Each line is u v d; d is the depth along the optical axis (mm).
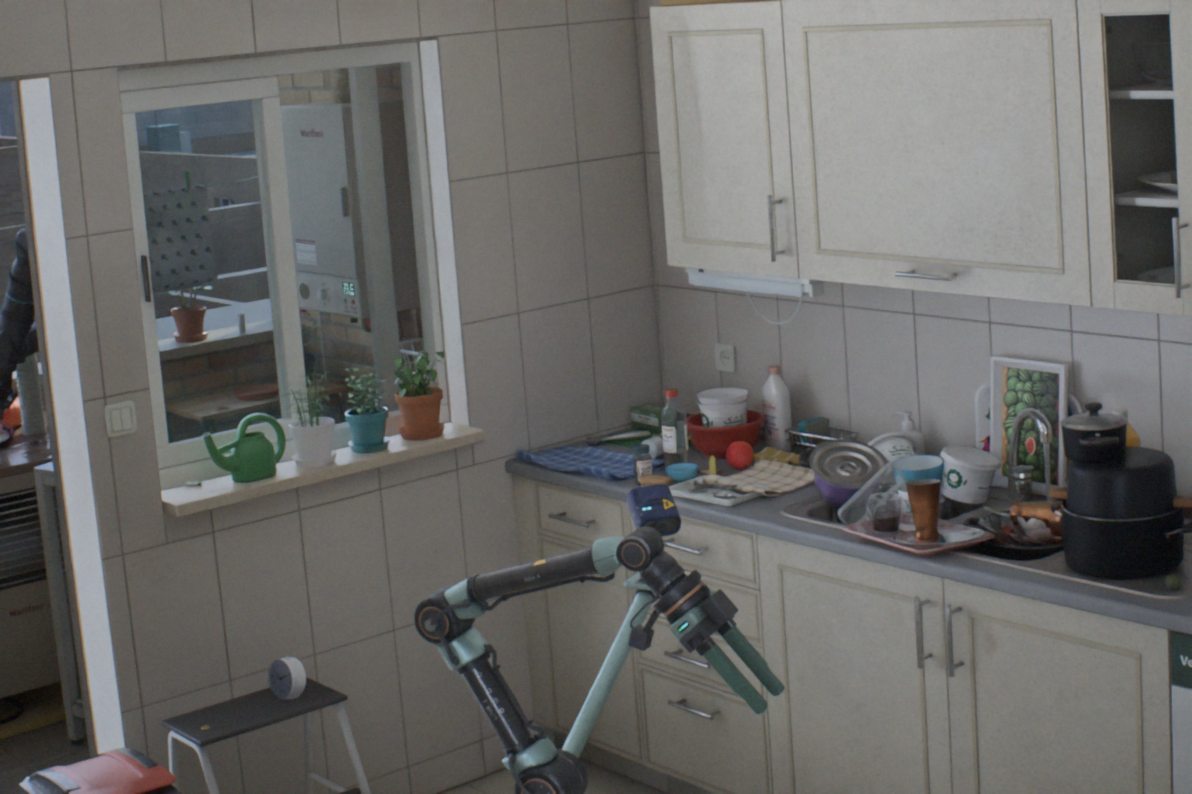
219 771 4899
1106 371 4597
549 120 5554
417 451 5200
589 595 5285
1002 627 4167
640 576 2882
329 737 5116
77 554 4793
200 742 4533
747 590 4788
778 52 4843
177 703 4818
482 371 5422
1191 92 3944
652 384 5834
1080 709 4025
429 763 5331
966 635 4250
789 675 4706
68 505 4796
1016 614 4133
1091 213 4172
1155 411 4501
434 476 5323
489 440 5443
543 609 5461
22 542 6033
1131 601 3899
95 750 4882
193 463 4949
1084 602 3962
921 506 4378
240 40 4900
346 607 5145
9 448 6096
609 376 5723
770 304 5456
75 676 5839
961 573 4214
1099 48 4106
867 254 4689
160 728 4787
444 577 5352
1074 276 4226
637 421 5729
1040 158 4261
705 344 5684
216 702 4891
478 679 2462
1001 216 4364
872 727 4507
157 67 4858
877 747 4502
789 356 5421
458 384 5420
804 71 4782
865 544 4443
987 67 4344
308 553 5065
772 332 5463
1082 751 4032
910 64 4517
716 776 4964
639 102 5772
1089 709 4007
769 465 5125
